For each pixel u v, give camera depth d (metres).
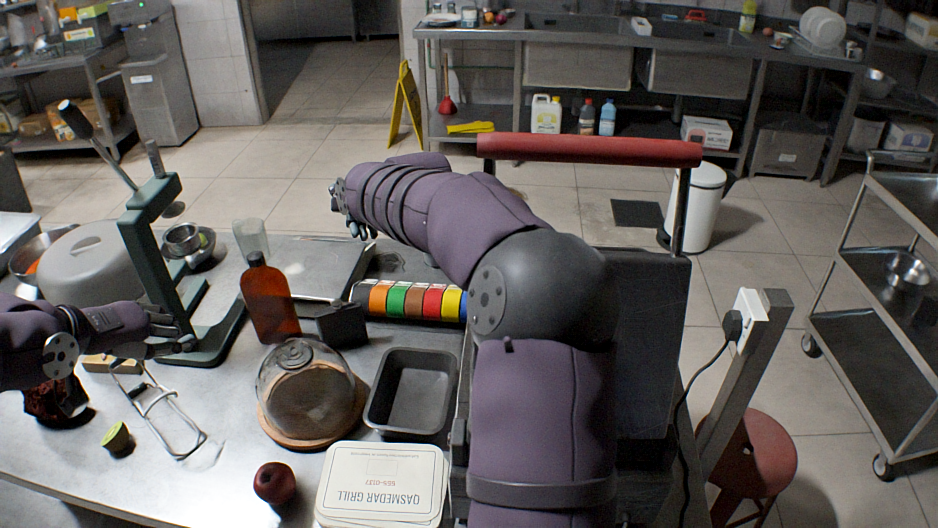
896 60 3.367
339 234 2.927
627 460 0.670
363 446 0.834
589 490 0.291
